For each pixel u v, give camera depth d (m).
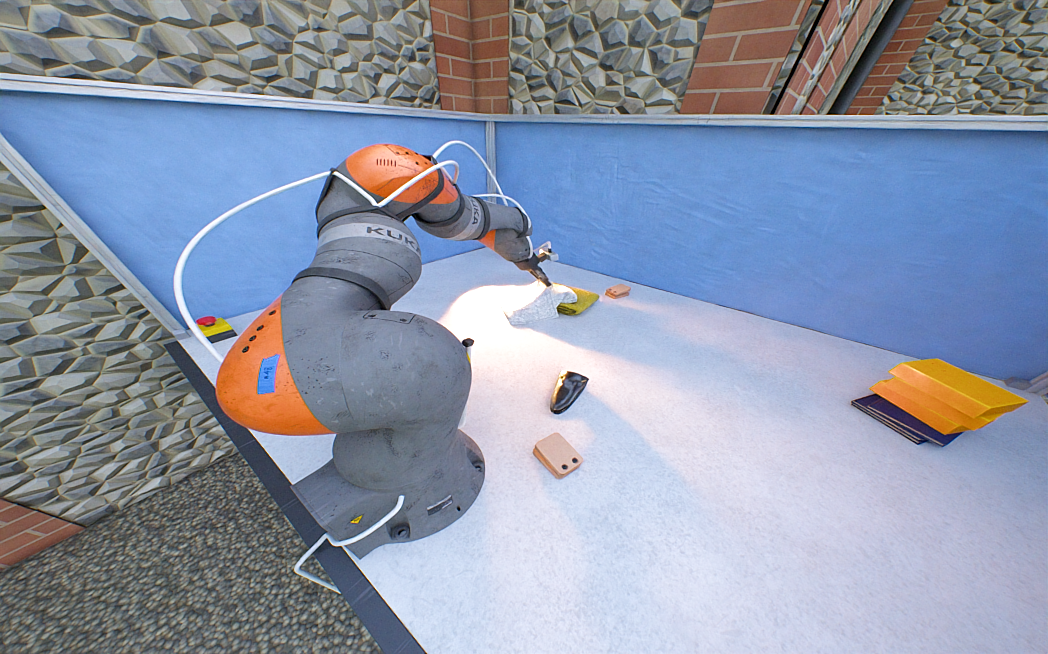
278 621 0.981
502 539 0.501
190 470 1.364
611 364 0.893
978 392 0.640
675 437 0.682
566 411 0.736
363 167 0.501
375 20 1.076
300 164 0.981
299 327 0.321
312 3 0.951
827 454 0.657
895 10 1.320
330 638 0.953
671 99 1.050
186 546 1.146
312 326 0.322
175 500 1.283
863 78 1.464
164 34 0.794
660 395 0.792
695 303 1.240
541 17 1.144
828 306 1.037
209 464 1.411
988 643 0.414
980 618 0.435
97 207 0.741
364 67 1.117
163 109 0.742
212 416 1.321
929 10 2.090
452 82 1.354
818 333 1.075
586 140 1.199
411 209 0.574
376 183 0.507
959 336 0.890
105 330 0.973
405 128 1.154
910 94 2.309
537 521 0.525
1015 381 0.851
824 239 0.951
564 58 1.170
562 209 1.413
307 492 0.426
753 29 0.860
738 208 1.034
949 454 0.667
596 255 1.439
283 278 1.098
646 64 1.040
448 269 1.459
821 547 0.506
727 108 0.975
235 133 0.848
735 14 0.865
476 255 1.635
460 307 1.151
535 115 1.226
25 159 0.632
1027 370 0.852
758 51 0.876
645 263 1.324
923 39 2.162
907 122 0.733
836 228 0.922
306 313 0.337
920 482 0.609
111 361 1.017
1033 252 0.744
